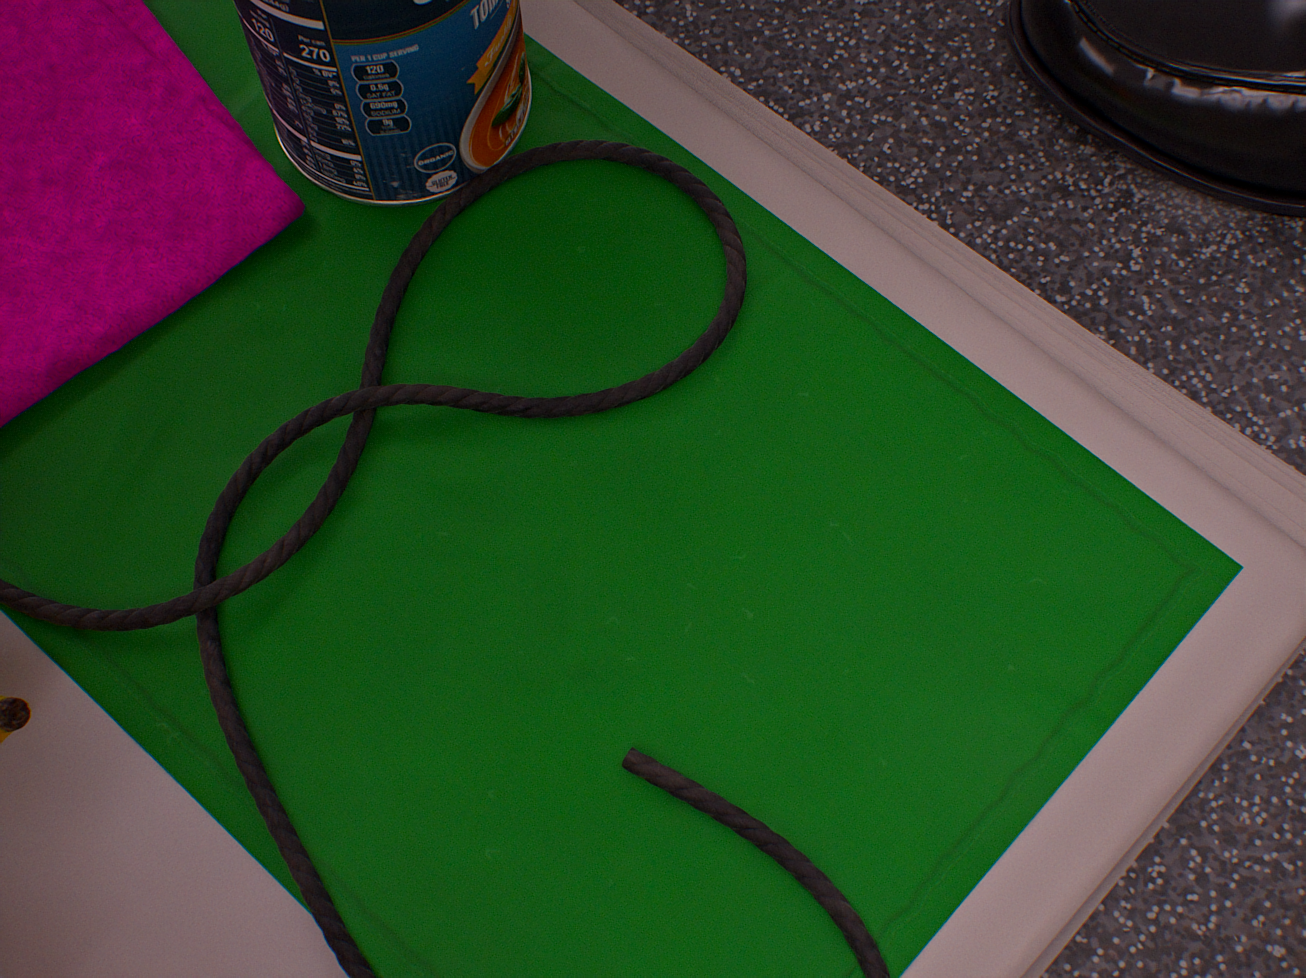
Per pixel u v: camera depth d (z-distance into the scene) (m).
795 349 0.579
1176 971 0.502
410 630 0.541
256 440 0.569
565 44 0.633
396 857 0.512
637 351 0.580
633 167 0.609
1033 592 0.543
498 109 0.588
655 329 0.583
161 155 0.606
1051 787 0.517
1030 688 0.530
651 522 0.554
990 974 0.496
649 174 0.608
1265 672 0.531
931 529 0.552
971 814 0.515
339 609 0.544
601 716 0.528
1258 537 0.549
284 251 0.598
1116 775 0.519
